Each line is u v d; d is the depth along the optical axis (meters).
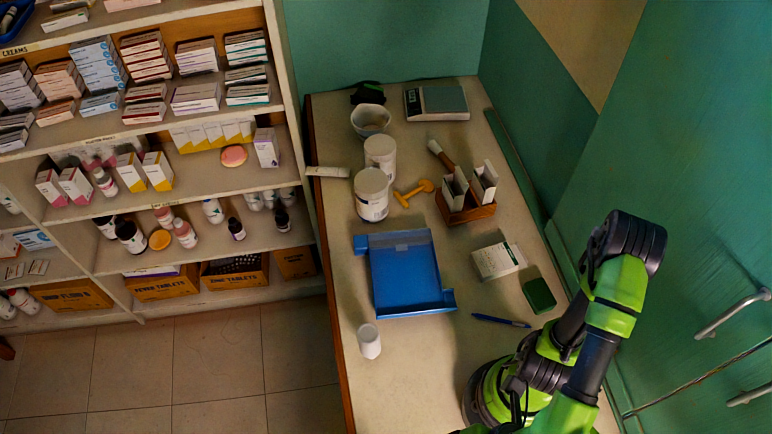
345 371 0.882
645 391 0.721
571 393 0.390
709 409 0.561
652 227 0.414
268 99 1.068
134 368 1.721
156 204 1.256
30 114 1.043
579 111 0.894
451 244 1.065
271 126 1.448
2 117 1.033
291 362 1.774
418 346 0.914
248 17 1.136
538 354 0.587
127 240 1.439
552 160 1.051
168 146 1.395
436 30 1.302
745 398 0.454
